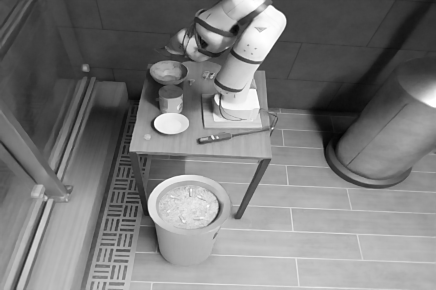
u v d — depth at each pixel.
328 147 2.092
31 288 1.398
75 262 1.471
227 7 0.916
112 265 1.643
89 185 1.691
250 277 1.651
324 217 1.866
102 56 1.937
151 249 1.698
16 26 1.094
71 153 1.782
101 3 1.634
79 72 2.055
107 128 1.906
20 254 1.474
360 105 2.280
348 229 1.834
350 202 1.932
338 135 2.149
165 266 1.654
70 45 1.870
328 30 1.746
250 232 1.786
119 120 2.048
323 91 2.163
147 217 1.795
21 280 1.374
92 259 1.650
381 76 2.033
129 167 1.965
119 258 1.660
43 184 1.515
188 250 1.385
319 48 1.852
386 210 1.918
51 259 1.471
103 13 1.683
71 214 1.597
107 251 1.676
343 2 1.603
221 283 1.626
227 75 0.990
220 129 1.283
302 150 2.125
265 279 1.651
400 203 1.951
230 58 0.941
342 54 1.887
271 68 1.993
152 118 1.292
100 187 1.745
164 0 1.613
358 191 1.978
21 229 1.614
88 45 1.867
